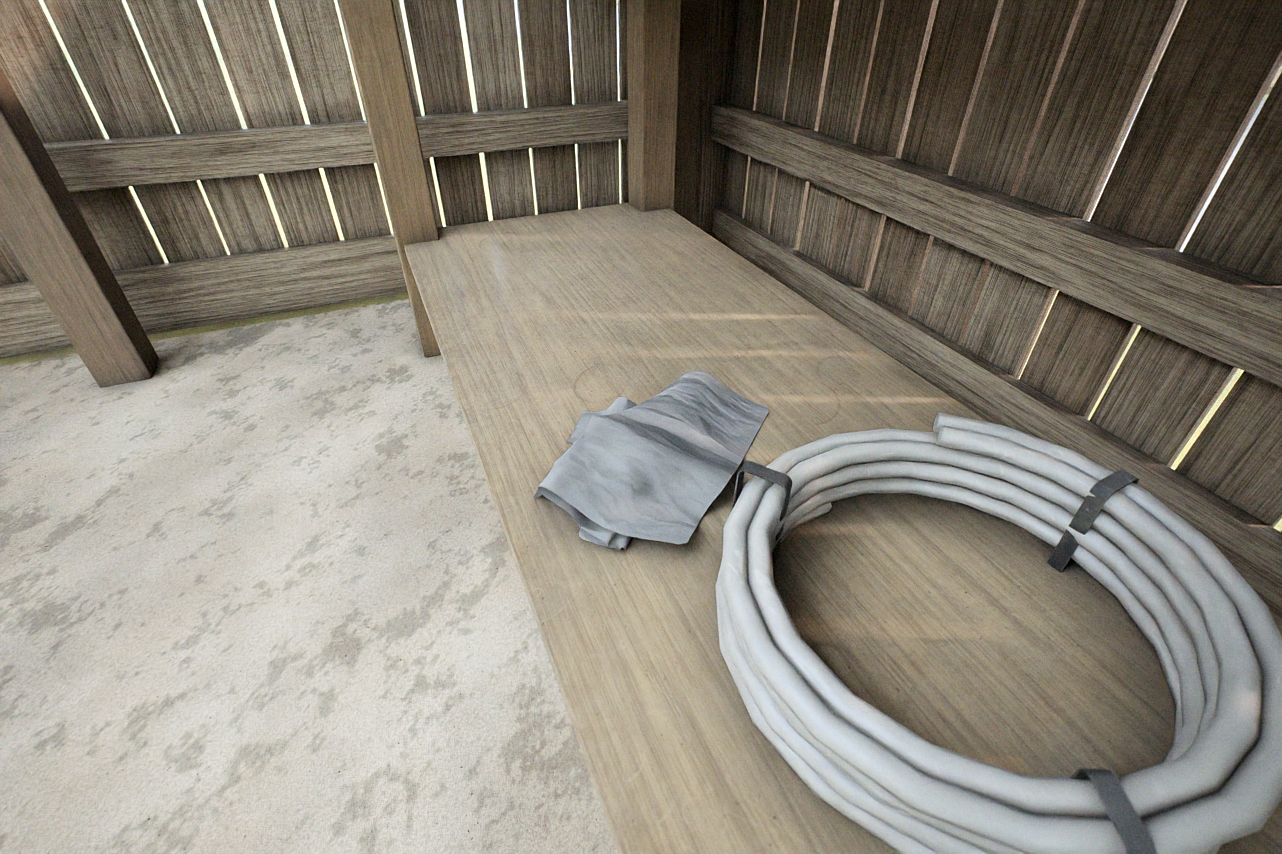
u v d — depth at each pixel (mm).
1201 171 632
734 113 1278
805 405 665
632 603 459
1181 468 715
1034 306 831
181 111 1089
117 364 1073
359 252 1314
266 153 1134
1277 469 633
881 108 986
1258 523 651
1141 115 667
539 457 594
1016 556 496
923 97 910
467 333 792
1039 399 836
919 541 509
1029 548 503
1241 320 594
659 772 363
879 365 732
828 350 760
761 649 347
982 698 400
